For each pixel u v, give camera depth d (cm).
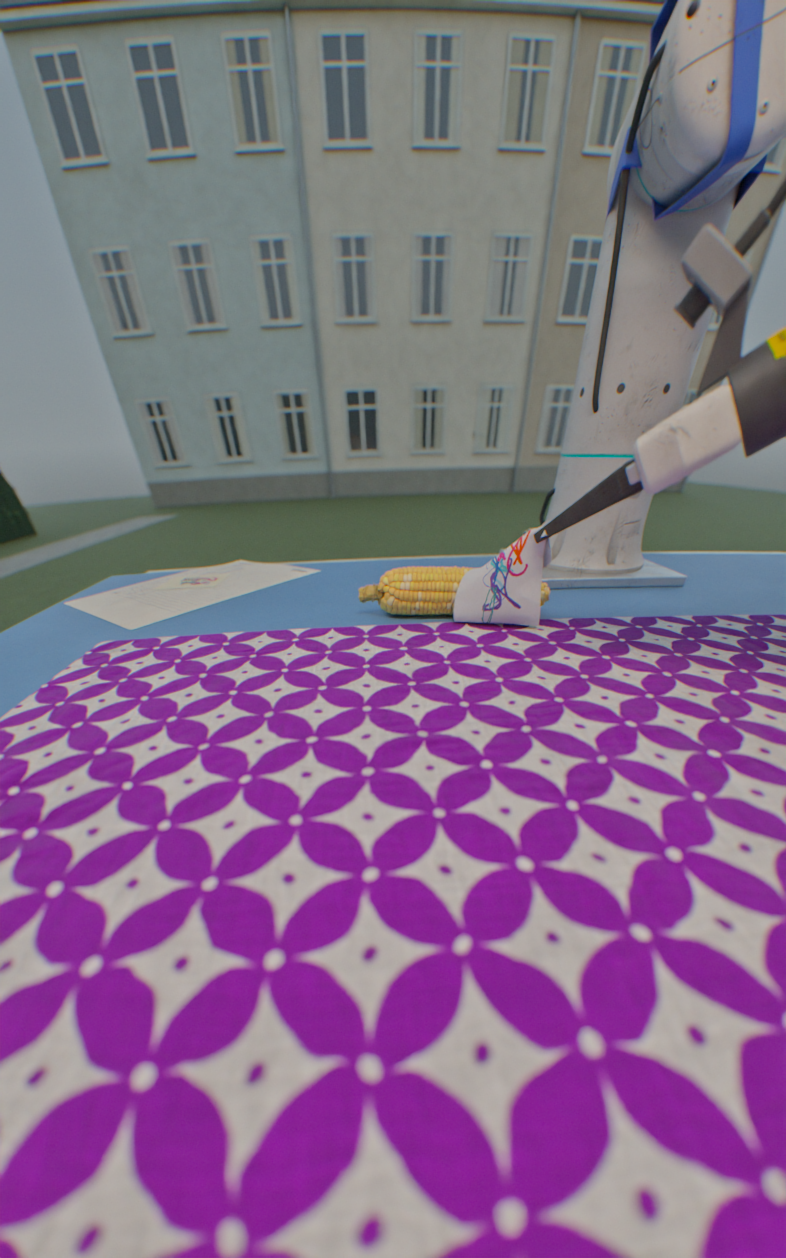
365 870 15.8
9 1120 9.6
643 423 38.4
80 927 14.0
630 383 36.6
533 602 34.2
